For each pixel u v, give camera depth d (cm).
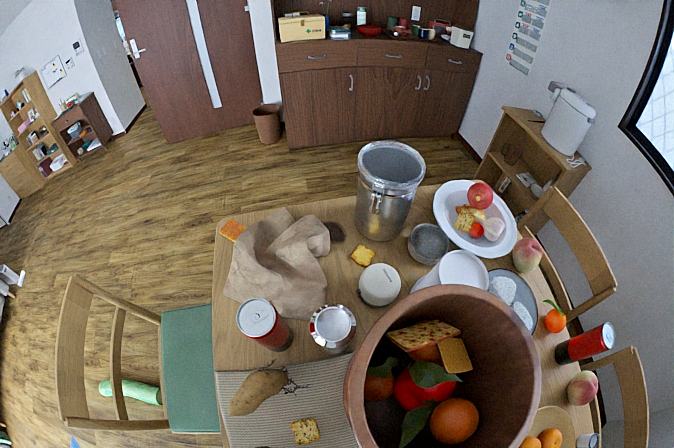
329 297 47.4
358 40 121.3
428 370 26.6
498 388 22.9
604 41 42.7
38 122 150.4
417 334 27.2
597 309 78.8
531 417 14.6
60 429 49.3
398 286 42.8
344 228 57.2
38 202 171.9
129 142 219.7
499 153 131.0
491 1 102.2
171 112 180.0
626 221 60.7
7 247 127.1
